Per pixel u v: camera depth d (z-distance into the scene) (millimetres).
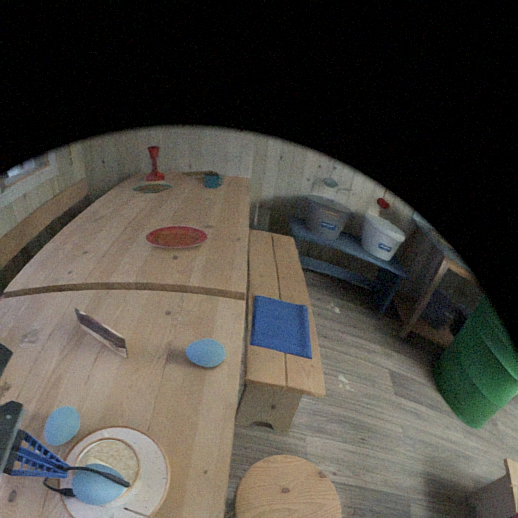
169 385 620
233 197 1080
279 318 1108
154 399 608
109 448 512
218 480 550
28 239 1203
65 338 677
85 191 1473
